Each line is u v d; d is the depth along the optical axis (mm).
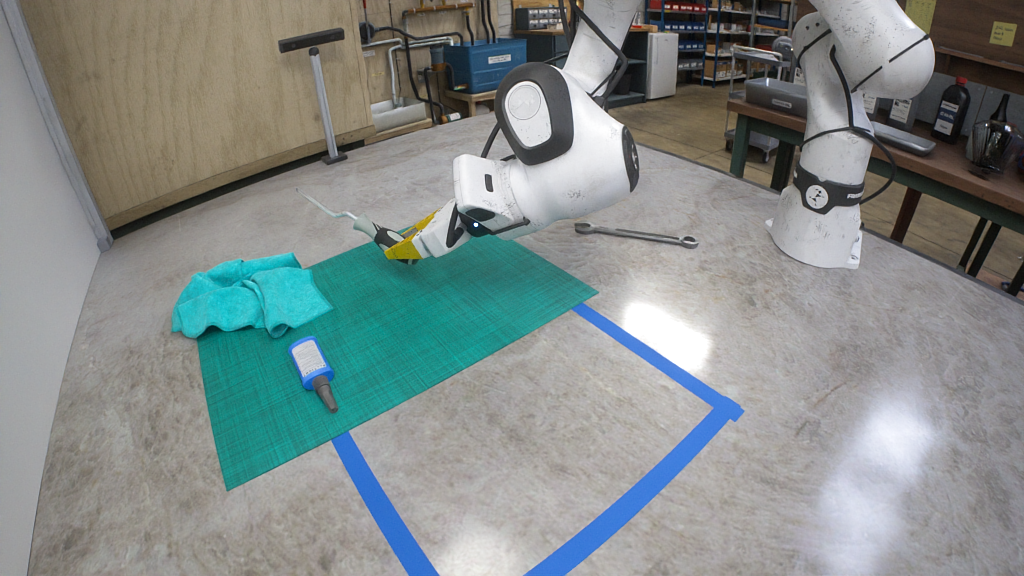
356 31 1087
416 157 1103
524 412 441
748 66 3946
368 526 339
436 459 398
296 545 319
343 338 545
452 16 3757
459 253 698
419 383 478
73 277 632
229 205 961
